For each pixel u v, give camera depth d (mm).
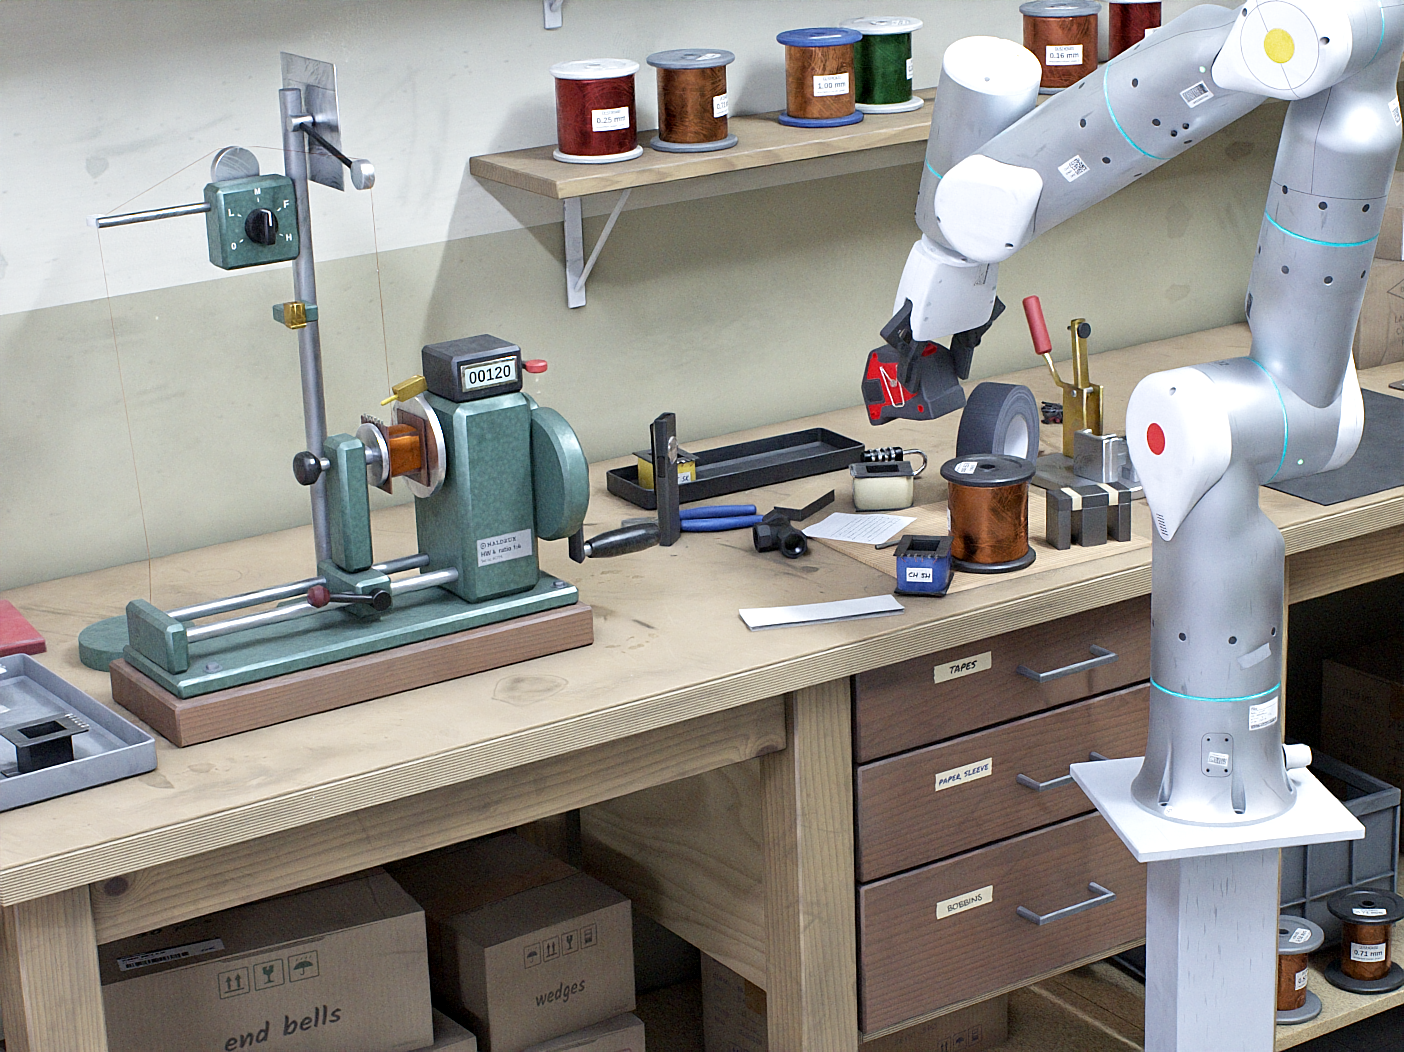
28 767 2635
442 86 3312
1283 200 2654
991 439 3224
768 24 3532
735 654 2895
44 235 3098
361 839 2716
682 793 3318
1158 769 2850
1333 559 3339
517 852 3366
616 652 2913
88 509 3200
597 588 3099
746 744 2937
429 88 3304
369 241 3309
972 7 3694
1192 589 2770
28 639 2971
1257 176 4030
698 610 3022
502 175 3290
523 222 3413
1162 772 2845
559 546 3239
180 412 3232
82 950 2568
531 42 3361
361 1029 3040
